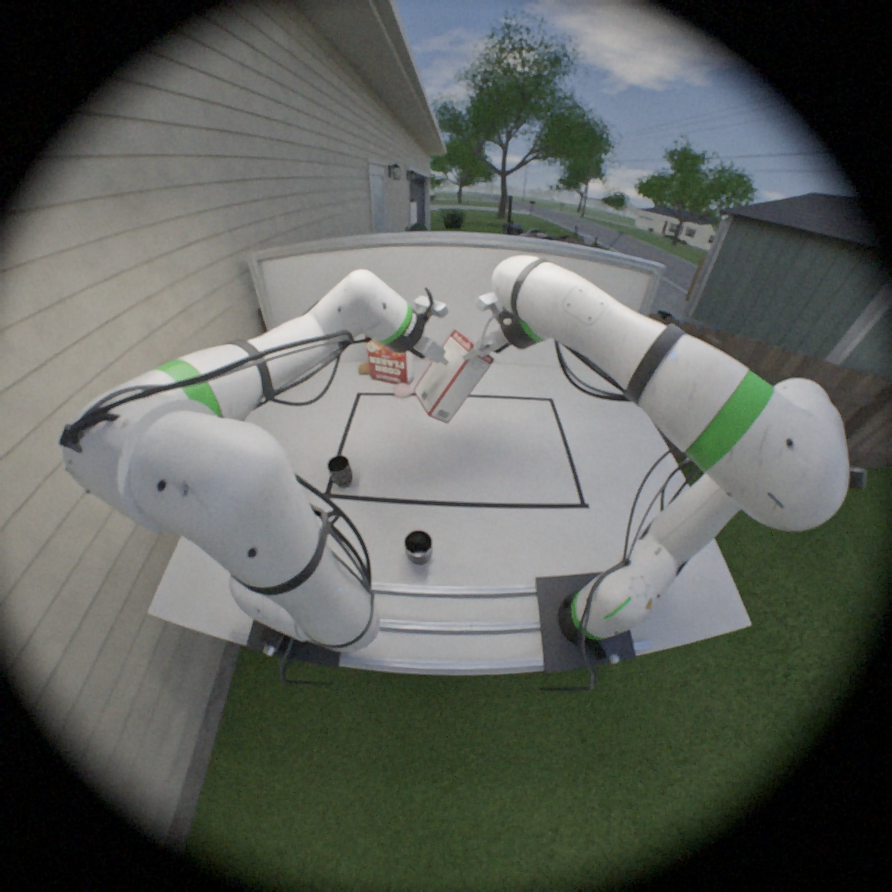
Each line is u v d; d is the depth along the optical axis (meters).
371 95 2.249
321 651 0.588
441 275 1.170
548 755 0.941
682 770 0.792
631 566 0.496
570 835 0.690
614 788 0.793
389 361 1.258
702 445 0.247
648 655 1.195
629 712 1.027
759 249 2.075
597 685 1.147
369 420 1.179
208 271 0.991
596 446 1.088
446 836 0.722
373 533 0.848
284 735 0.980
